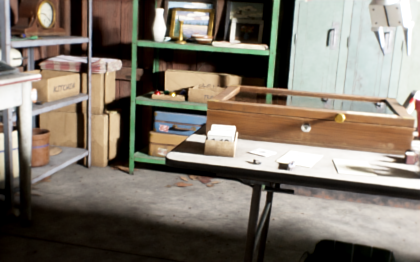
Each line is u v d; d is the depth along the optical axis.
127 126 3.985
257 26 3.452
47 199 2.909
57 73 3.406
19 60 2.734
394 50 2.933
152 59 3.836
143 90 3.898
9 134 2.593
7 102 2.292
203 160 1.203
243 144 1.380
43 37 3.039
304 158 1.267
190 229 2.613
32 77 2.378
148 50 3.829
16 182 2.777
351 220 2.862
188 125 3.366
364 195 3.142
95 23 3.879
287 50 3.607
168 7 3.603
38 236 2.431
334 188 1.203
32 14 2.998
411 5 2.867
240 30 3.472
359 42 2.964
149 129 3.948
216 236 2.548
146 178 3.384
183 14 3.555
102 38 3.890
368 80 2.994
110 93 3.695
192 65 3.776
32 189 3.055
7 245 2.321
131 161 3.427
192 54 3.761
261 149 1.324
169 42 3.310
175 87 3.585
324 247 1.799
